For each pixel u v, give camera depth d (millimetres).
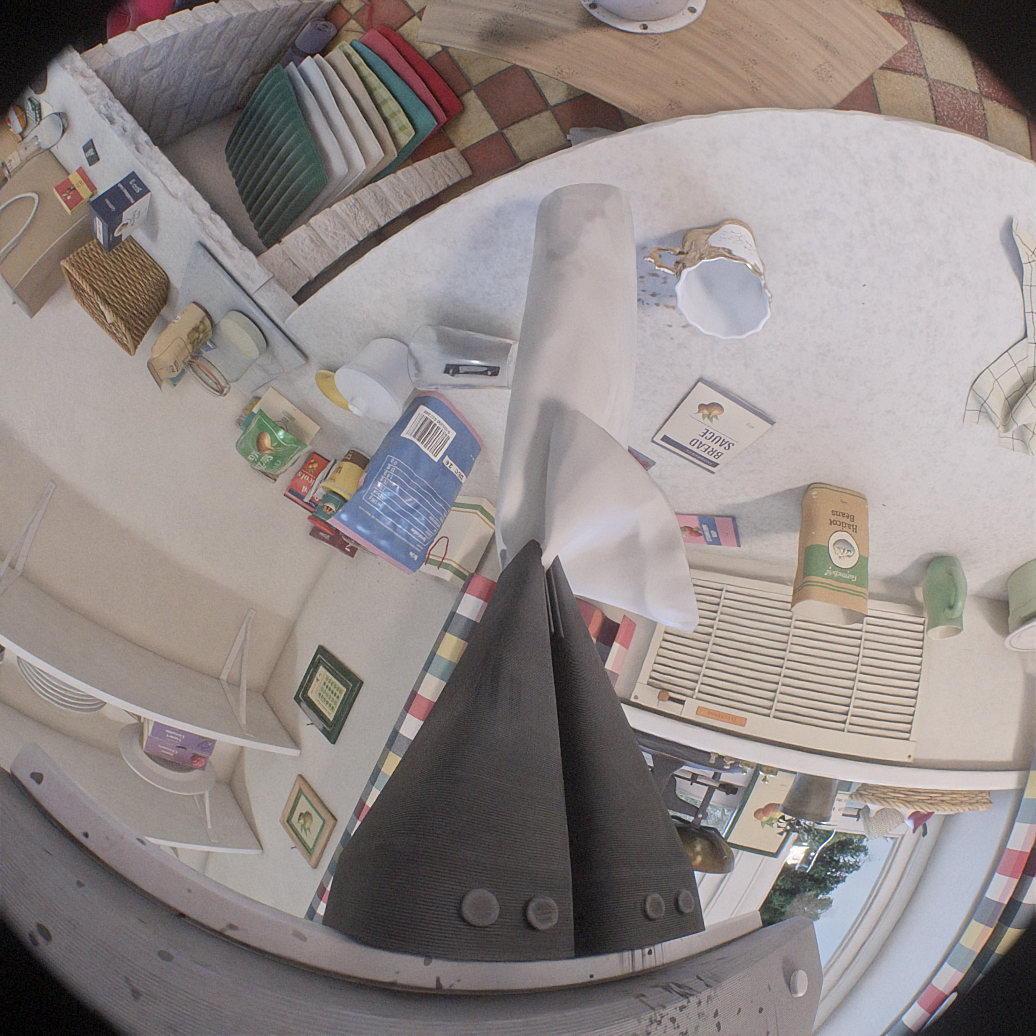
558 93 485
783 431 318
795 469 352
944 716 251
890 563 376
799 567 338
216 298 447
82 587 512
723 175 149
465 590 672
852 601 272
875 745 296
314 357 560
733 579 548
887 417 227
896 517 308
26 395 312
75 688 333
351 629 939
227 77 269
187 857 610
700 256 167
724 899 395
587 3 102
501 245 275
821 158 100
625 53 155
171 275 433
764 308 169
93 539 543
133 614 644
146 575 681
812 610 330
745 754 393
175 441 722
